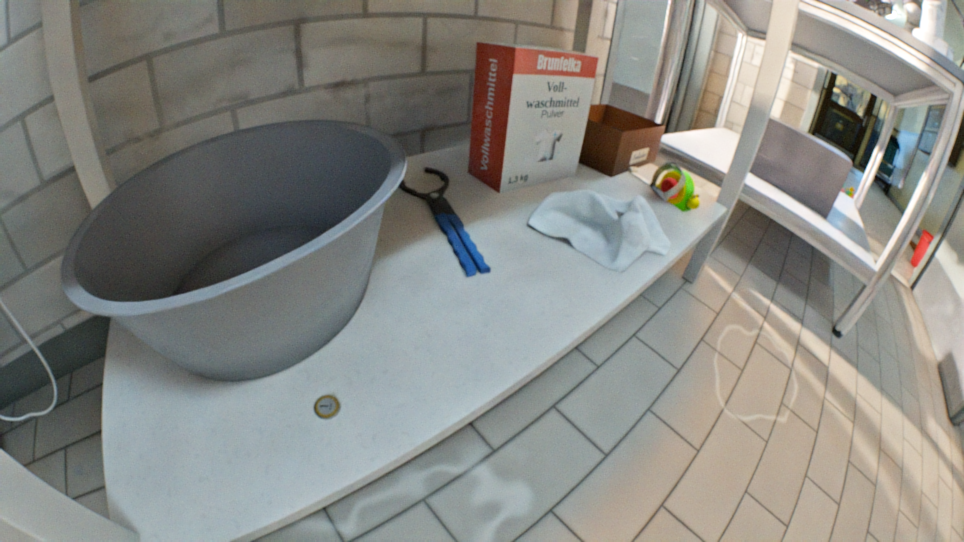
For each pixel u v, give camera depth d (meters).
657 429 0.477
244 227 0.427
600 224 0.505
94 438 0.320
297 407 0.254
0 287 0.222
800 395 0.505
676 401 0.517
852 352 0.588
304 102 0.528
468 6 0.601
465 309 0.359
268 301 0.204
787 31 0.374
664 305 0.707
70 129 0.224
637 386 0.543
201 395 0.243
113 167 0.347
